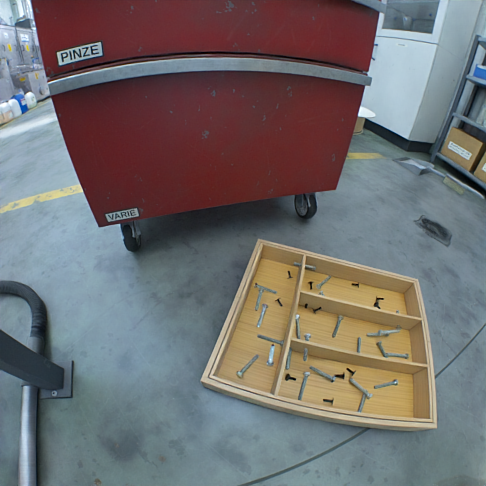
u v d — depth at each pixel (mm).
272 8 279
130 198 464
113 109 333
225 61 313
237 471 262
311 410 294
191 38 291
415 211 813
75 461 237
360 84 417
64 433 269
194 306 499
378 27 1153
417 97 1125
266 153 489
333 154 540
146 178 445
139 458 265
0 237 633
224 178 503
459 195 980
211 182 501
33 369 265
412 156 1346
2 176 1030
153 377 377
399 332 432
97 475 228
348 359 380
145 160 418
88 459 245
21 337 390
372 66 1374
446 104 1167
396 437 276
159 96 344
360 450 271
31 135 1687
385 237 685
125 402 335
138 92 328
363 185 938
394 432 284
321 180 591
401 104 1268
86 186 410
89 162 380
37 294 483
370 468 243
